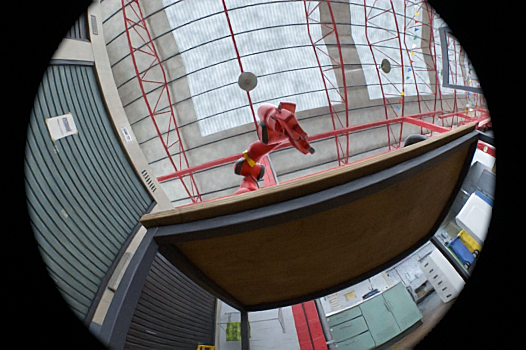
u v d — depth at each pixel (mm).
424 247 4054
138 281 162
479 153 2994
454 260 316
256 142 831
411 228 412
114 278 807
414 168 223
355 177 252
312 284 481
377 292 1546
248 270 367
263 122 600
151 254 216
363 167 244
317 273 430
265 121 586
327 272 440
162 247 254
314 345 952
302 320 1256
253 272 375
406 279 3466
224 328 1961
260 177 976
